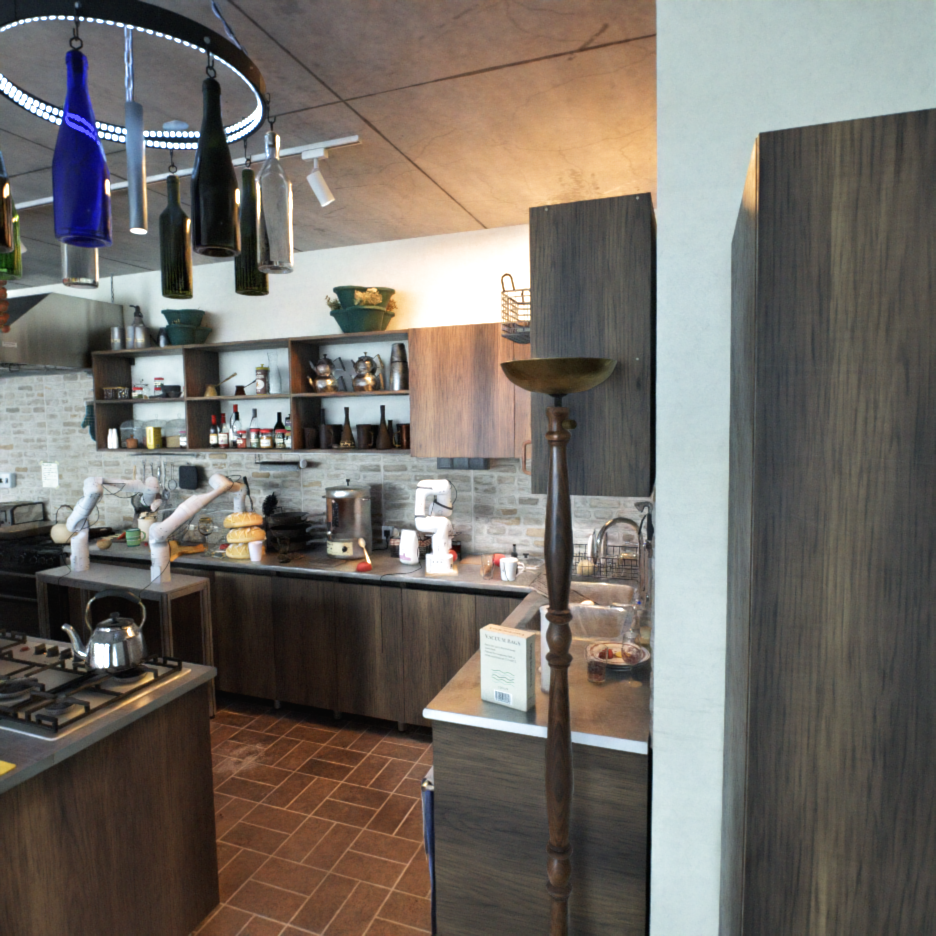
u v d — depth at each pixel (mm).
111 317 4451
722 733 1468
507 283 3559
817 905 867
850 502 819
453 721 1731
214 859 2042
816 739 853
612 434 1527
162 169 2639
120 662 1860
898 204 777
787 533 848
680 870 1524
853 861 847
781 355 835
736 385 1191
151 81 1946
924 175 765
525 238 3505
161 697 1808
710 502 1442
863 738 833
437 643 3206
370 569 3355
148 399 4110
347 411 3696
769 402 844
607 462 1536
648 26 1709
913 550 798
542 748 1667
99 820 1637
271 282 4103
